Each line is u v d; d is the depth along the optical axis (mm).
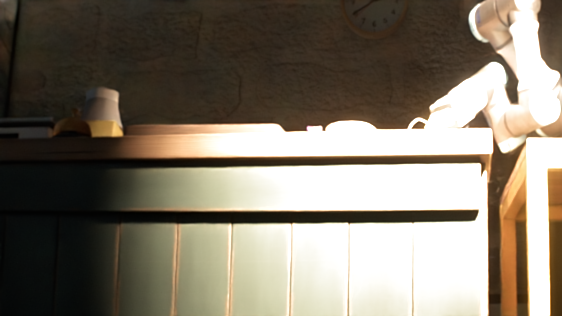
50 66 4278
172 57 4213
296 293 1594
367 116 4042
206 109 4129
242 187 1630
